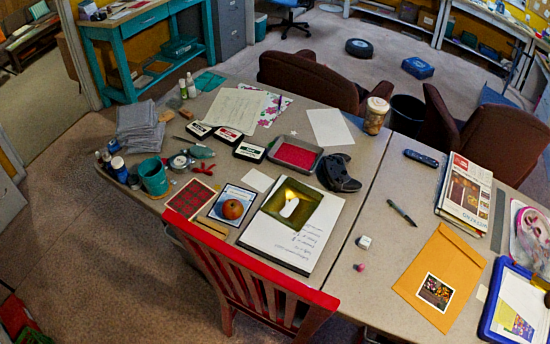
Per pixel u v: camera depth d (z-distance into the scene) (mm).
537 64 2402
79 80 2316
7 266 1460
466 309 656
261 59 1564
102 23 1724
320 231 854
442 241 814
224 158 1062
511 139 1070
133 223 1743
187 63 2995
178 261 1586
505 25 2496
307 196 934
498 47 3179
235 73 2820
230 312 1107
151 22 1988
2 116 2649
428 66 2841
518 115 983
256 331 1332
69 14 1795
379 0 3916
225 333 1302
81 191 1905
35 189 1913
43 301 1345
